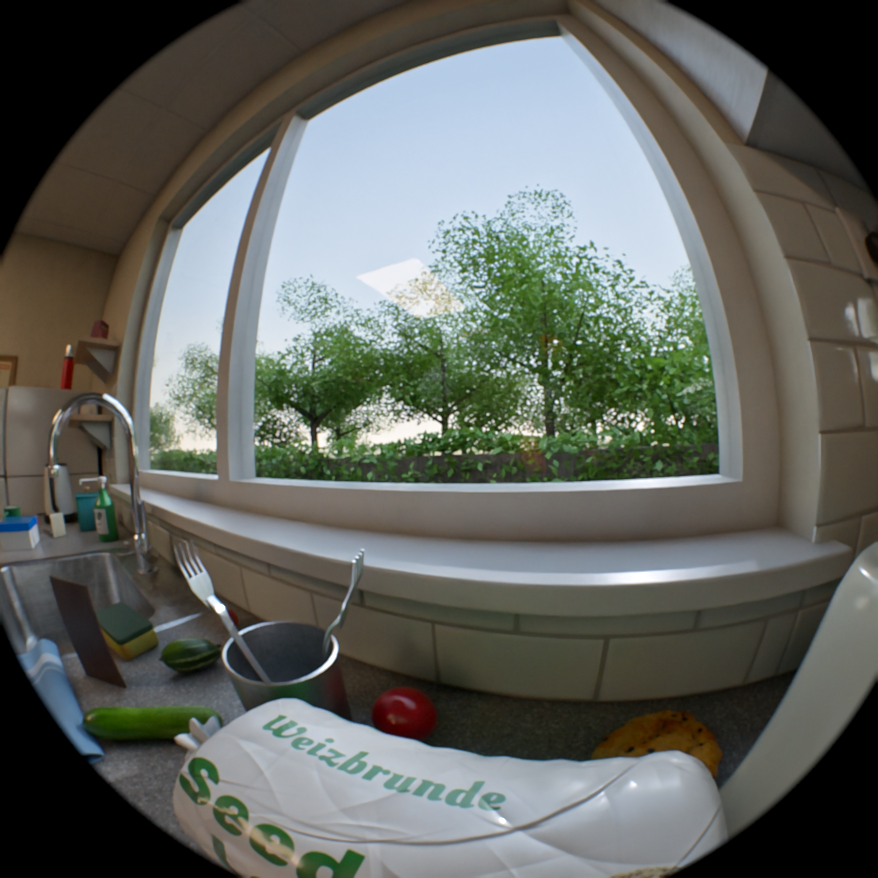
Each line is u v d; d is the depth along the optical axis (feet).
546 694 0.738
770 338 0.683
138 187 2.544
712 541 0.722
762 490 0.720
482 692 0.818
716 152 0.572
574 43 0.878
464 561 0.855
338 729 0.307
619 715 0.606
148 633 0.734
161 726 0.354
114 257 3.838
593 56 0.794
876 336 0.328
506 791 0.201
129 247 3.334
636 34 0.487
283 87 1.505
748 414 0.745
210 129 2.259
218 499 1.680
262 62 1.485
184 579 1.451
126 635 0.625
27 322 1.967
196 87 1.364
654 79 0.620
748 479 0.743
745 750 0.279
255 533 1.105
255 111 1.636
